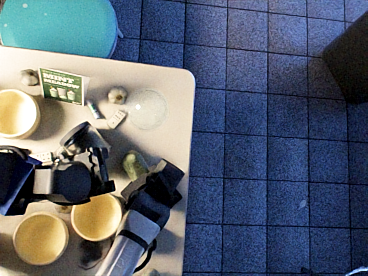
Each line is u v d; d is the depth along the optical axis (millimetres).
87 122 984
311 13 2069
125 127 1062
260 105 1945
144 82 1089
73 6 1385
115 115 1054
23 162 613
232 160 1879
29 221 971
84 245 999
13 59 1038
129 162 998
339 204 1939
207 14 1968
